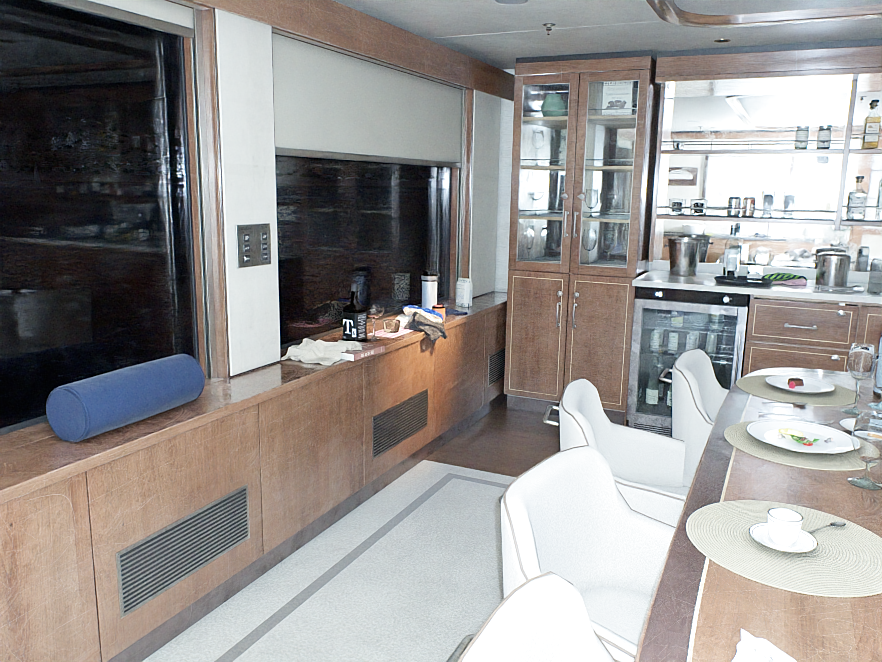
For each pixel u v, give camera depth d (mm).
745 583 1261
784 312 3737
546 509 1558
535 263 4448
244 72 2596
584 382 2312
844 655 1070
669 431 4131
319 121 3137
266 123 2729
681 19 2955
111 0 2156
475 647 971
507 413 4655
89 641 1975
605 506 1722
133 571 2085
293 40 2927
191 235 2628
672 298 3966
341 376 2984
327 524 3055
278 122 2894
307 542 2934
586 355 4408
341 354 3014
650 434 2357
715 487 1666
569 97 4193
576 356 4436
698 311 3916
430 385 3759
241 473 2477
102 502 1968
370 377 3197
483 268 4803
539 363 4546
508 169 4857
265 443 2578
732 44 3797
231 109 2556
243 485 2492
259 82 2672
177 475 2209
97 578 1978
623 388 4346
